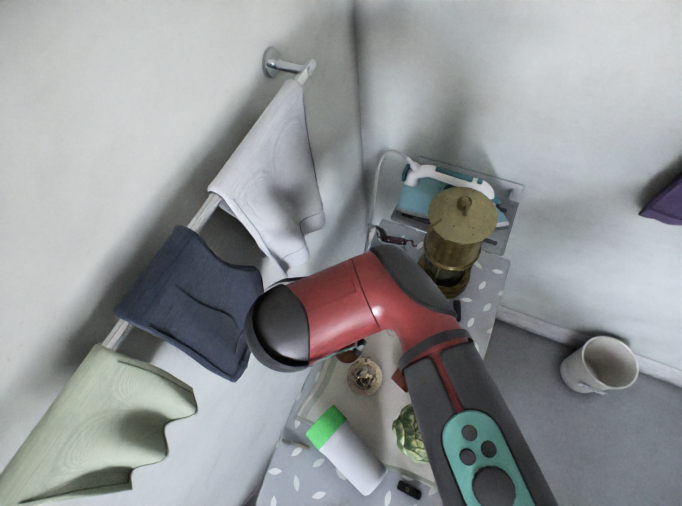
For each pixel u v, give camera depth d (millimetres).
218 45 479
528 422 1552
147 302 403
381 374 801
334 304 366
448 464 311
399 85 909
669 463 1453
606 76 703
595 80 716
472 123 914
